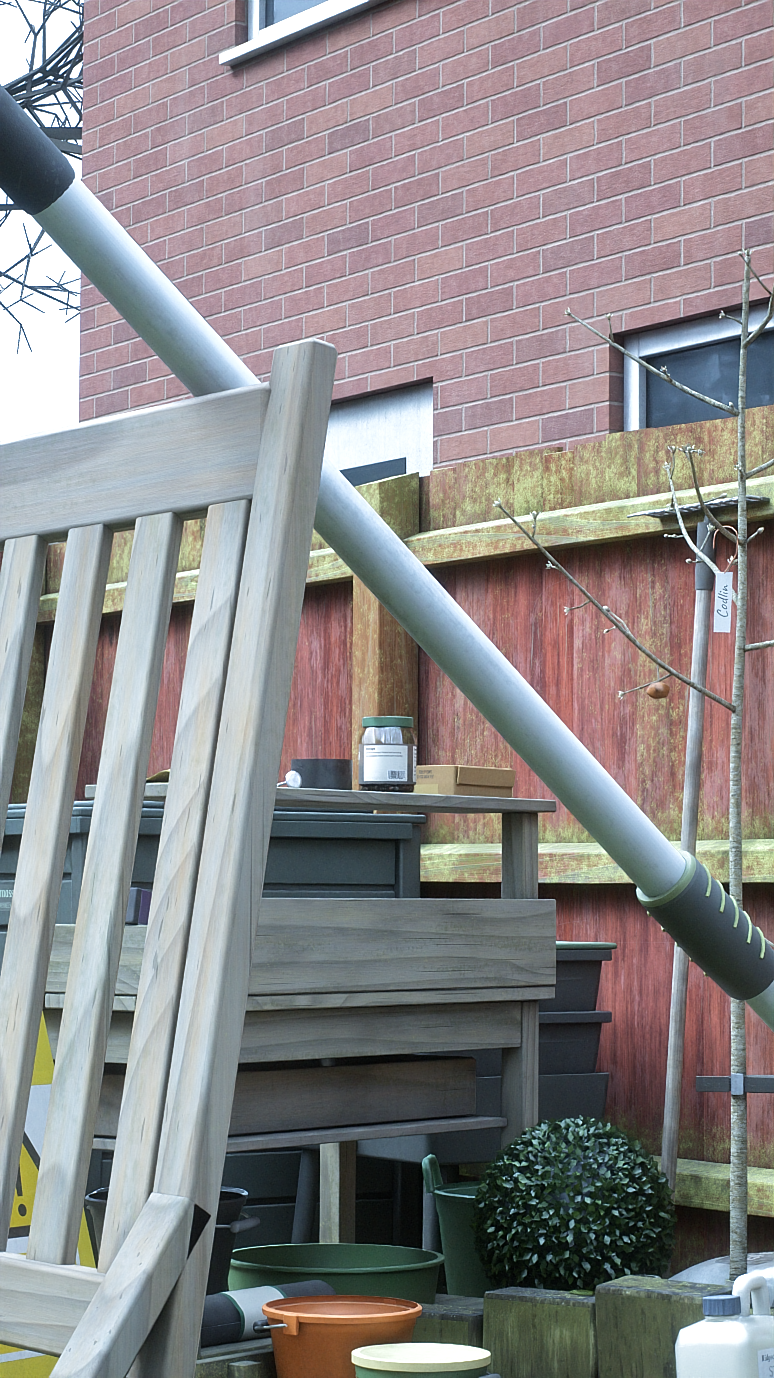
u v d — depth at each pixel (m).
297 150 9.410
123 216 10.308
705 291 7.765
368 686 6.442
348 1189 5.289
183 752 1.792
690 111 7.844
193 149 9.938
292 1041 4.611
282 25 9.601
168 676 7.346
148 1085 1.751
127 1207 1.743
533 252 8.379
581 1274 4.600
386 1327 4.323
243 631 1.758
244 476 1.795
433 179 8.793
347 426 9.198
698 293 7.788
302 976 4.596
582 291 8.189
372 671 6.432
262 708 1.733
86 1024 1.815
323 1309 4.503
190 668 1.804
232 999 1.710
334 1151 5.282
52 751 1.909
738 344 7.760
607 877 5.835
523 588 6.182
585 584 6.015
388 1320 4.317
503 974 4.987
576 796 2.018
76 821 5.716
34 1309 1.787
